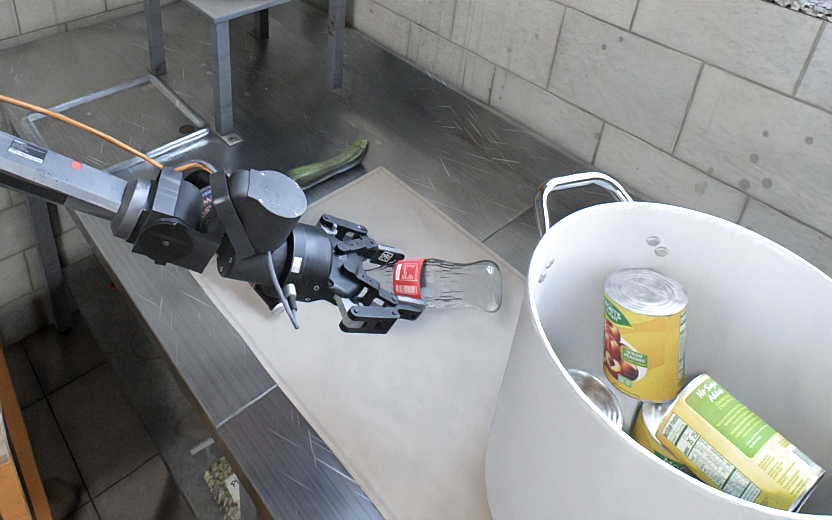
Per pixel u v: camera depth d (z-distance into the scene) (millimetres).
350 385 779
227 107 1172
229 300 883
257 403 759
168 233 603
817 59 736
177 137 1187
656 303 648
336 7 1250
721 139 845
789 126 777
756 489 534
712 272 670
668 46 869
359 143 1130
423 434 730
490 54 1115
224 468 1301
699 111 858
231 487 1265
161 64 1369
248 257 625
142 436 1587
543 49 1026
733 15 793
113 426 1607
